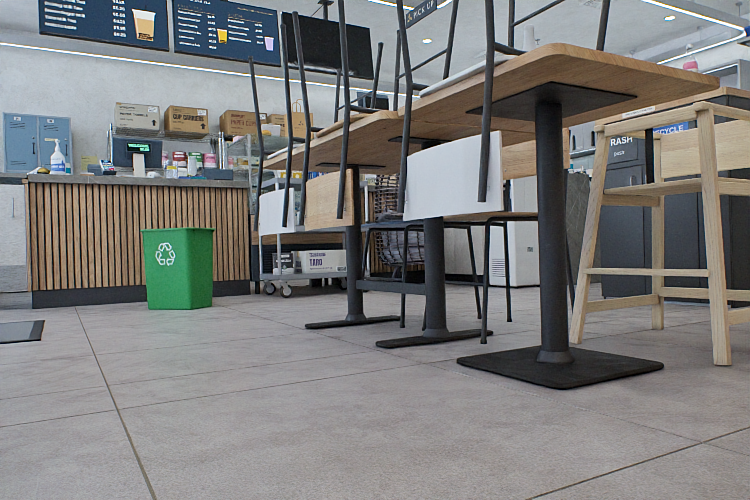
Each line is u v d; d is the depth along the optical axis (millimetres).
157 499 781
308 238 4807
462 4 5879
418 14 4893
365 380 1455
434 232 2014
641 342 1888
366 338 2144
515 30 6632
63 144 6000
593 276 4733
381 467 872
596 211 1872
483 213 1981
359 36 5859
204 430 1081
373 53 7270
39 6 4438
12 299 4832
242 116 6962
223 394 1353
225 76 7315
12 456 969
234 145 5113
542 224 1539
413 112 1610
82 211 3987
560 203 1526
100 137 6591
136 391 1409
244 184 4519
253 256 4577
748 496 738
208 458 932
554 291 1524
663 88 1434
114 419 1172
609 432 1002
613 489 770
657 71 1307
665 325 2252
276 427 1086
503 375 1466
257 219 2475
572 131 7963
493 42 1237
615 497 746
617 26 6601
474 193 1267
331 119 8046
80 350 2060
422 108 1567
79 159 6482
